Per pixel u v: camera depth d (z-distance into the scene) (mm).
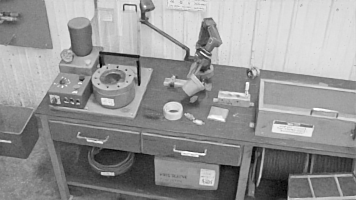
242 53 2938
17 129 3673
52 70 3352
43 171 3386
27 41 3169
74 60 2687
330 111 2253
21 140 3334
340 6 2585
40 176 3346
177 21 2881
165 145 2559
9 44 3219
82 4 2934
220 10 2750
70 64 2655
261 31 2806
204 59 2417
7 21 3088
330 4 2591
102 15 2556
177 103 2597
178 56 3053
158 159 2895
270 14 2714
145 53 3090
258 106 2400
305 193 2300
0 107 3555
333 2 2560
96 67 2720
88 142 2672
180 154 2582
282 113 2316
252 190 3003
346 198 2256
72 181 3079
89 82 2625
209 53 2470
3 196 3187
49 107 2617
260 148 2945
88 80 2622
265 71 2921
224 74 2894
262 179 3088
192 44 2970
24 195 3200
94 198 3189
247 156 2520
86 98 2606
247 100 2602
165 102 2675
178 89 2772
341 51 2775
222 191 3010
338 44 2745
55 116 2607
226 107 2638
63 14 3013
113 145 2645
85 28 2593
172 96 2719
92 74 2663
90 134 2624
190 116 2536
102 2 2897
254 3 2694
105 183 3068
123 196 3206
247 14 2751
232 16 2779
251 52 2903
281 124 2363
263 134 2433
